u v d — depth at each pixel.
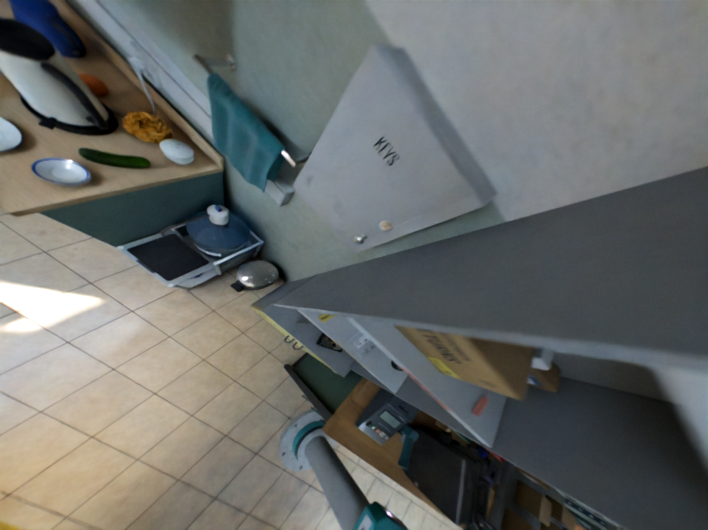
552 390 0.469
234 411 1.343
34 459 0.932
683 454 0.339
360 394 0.901
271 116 0.485
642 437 0.376
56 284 1.076
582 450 0.399
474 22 0.222
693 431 0.117
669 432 0.366
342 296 0.436
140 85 0.680
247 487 1.294
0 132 0.521
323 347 0.983
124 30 0.512
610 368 0.419
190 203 0.909
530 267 0.193
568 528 1.257
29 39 0.431
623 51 0.186
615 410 0.424
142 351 1.185
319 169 0.428
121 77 0.685
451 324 0.178
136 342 1.181
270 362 1.516
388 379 0.738
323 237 0.769
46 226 1.102
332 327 0.669
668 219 0.158
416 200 0.348
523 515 1.191
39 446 0.946
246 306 1.515
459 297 0.209
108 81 0.664
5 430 0.911
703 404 0.101
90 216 0.661
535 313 0.143
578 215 0.233
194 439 1.217
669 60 0.178
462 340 0.285
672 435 0.361
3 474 0.886
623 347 0.099
